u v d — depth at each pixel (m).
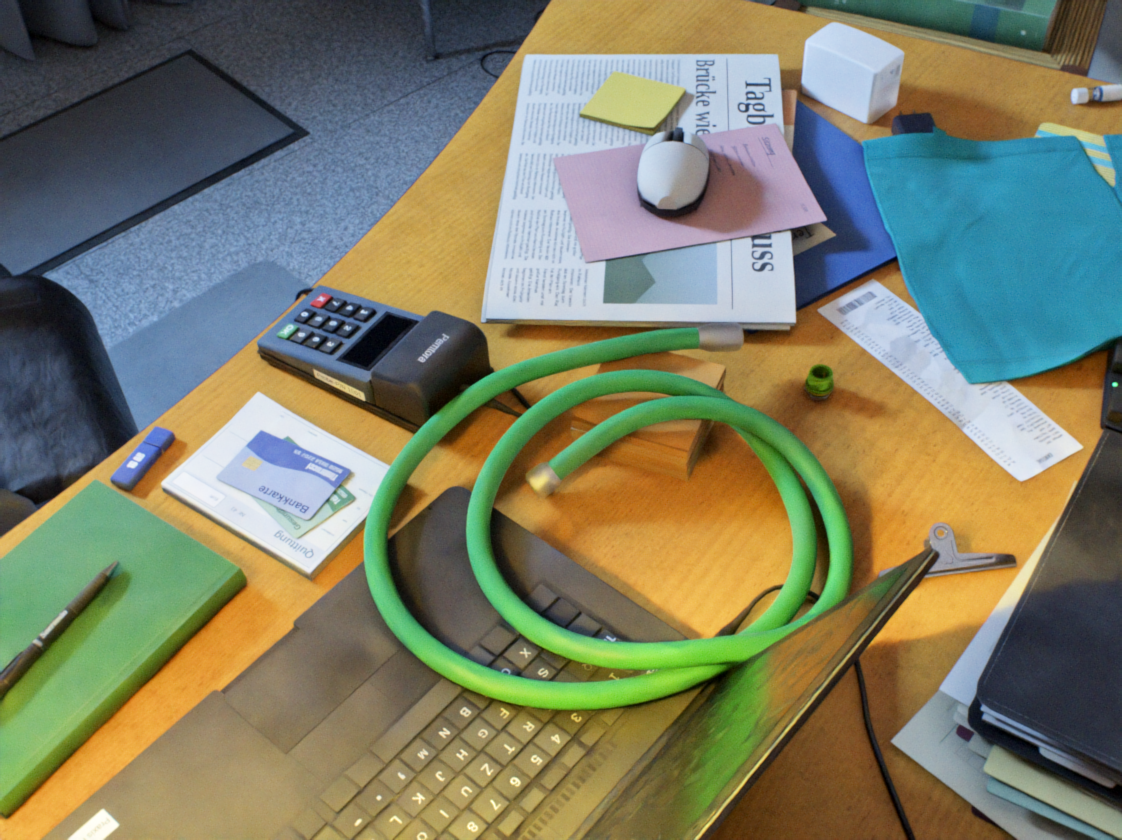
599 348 1.023
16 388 1.441
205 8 2.896
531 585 0.920
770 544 0.957
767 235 1.151
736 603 0.924
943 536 0.936
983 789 0.818
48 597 0.922
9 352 1.480
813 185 1.219
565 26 1.425
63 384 1.452
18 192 2.471
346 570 0.954
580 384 0.994
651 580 0.939
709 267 1.126
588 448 0.973
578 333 1.109
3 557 0.947
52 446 1.386
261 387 1.079
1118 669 0.800
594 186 1.203
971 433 1.019
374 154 2.522
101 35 2.837
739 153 1.227
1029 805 0.797
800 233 1.175
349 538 0.968
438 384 1.008
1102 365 1.064
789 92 1.299
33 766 0.836
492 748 0.836
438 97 2.641
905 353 1.079
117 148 2.553
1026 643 0.815
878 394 1.051
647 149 1.190
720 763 0.638
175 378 2.140
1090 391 1.045
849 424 1.031
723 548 0.956
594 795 0.814
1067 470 0.993
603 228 1.163
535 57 1.357
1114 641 0.813
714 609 0.921
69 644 0.896
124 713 0.882
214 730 0.853
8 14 2.684
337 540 0.960
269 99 2.656
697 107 1.280
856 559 0.945
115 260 2.341
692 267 1.127
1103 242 1.155
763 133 1.246
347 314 1.086
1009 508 0.971
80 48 2.806
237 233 2.379
